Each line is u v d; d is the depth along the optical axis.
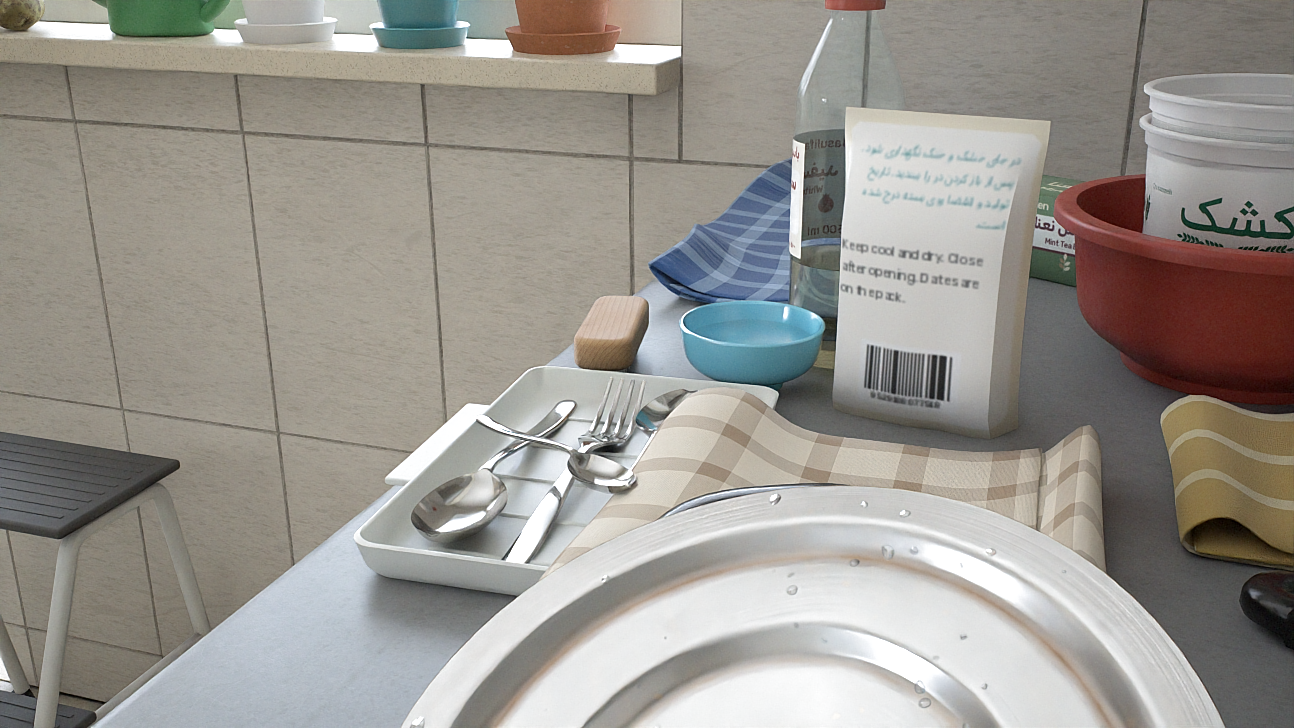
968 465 0.635
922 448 0.655
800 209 0.770
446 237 1.510
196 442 1.752
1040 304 0.923
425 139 1.478
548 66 1.320
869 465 0.636
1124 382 0.774
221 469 1.753
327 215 1.557
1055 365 0.803
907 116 0.684
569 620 0.340
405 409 1.614
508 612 0.344
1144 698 0.270
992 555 0.311
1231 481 0.597
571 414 0.717
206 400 1.721
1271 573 0.525
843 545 0.334
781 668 0.321
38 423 1.842
